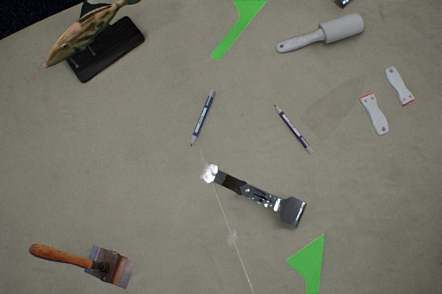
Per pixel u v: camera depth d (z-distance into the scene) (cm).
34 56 84.5
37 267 72.3
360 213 74.6
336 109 80.3
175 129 79.5
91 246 73.5
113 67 83.3
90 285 71.5
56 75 83.1
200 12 86.7
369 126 79.2
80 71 81.7
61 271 72.2
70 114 80.6
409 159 77.3
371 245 72.9
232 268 72.3
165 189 76.3
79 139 79.1
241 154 78.0
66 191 76.3
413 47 84.2
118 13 87.1
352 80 82.0
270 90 81.5
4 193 76.3
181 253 73.0
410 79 82.1
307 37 81.4
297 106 80.5
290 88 81.5
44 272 72.1
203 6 87.1
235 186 75.3
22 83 82.8
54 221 74.7
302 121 79.6
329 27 79.3
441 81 82.0
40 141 79.2
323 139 78.6
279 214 72.4
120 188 76.4
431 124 79.3
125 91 81.8
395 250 72.5
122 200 75.8
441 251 72.0
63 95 81.8
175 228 74.3
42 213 75.2
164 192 76.1
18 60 84.4
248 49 84.0
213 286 71.4
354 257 72.4
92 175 77.1
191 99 81.1
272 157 77.8
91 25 71.7
